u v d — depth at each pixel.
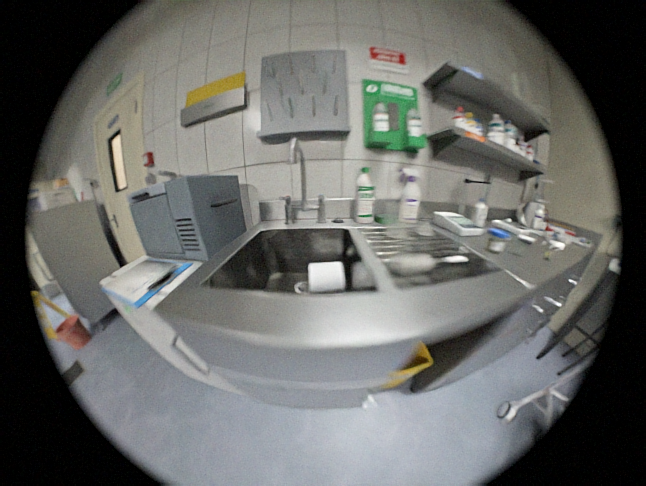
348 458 0.259
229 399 0.477
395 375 0.422
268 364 0.195
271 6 0.266
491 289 0.186
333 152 0.613
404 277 0.271
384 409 0.460
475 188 0.644
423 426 0.327
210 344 0.182
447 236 0.463
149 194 0.312
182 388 0.440
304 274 0.641
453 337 0.359
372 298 0.222
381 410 0.458
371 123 0.544
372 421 0.412
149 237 0.373
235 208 0.571
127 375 0.324
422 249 0.382
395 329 0.162
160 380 0.420
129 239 0.791
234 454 0.225
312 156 0.621
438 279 0.251
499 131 0.388
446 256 0.332
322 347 0.155
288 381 0.234
